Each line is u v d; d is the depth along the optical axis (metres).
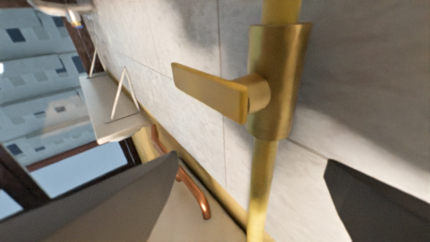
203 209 0.248
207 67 0.161
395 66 0.064
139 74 0.379
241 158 0.172
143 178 0.054
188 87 0.090
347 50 0.074
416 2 0.055
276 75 0.068
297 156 0.116
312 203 0.120
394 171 0.076
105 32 0.525
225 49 0.133
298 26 0.059
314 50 0.084
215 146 0.209
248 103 0.064
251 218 0.134
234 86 0.062
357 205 0.052
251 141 0.149
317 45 0.082
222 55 0.139
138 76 0.393
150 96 0.372
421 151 0.067
